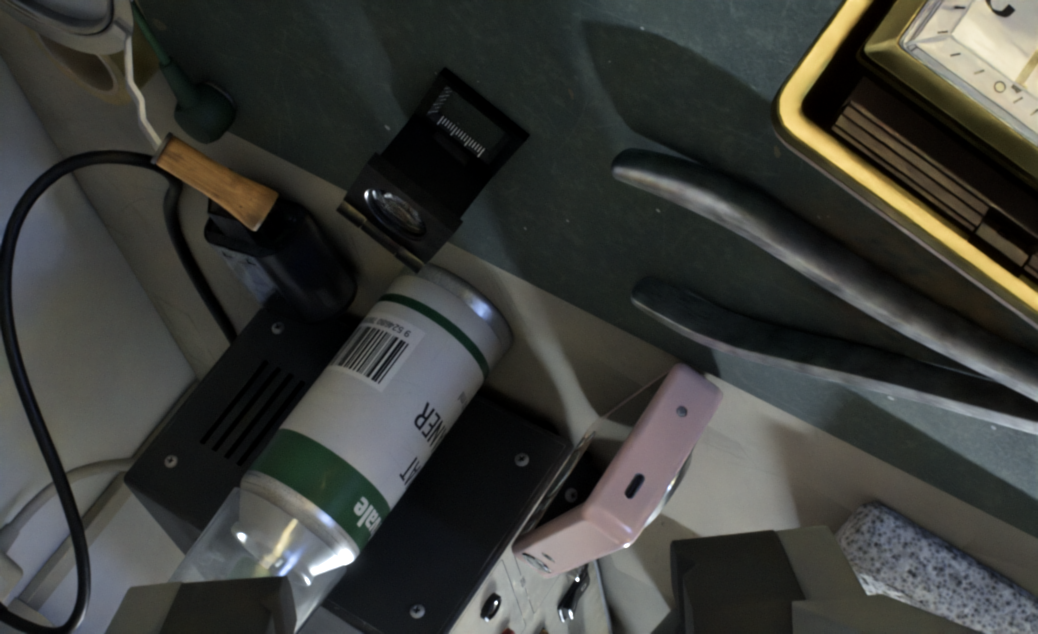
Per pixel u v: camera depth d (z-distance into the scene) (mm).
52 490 754
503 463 563
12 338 572
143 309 789
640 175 366
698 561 129
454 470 565
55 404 759
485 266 497
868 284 352
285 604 135
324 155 495
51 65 586
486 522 552
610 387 518
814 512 501
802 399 435
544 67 373
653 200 394
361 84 438
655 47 339
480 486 560
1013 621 447
